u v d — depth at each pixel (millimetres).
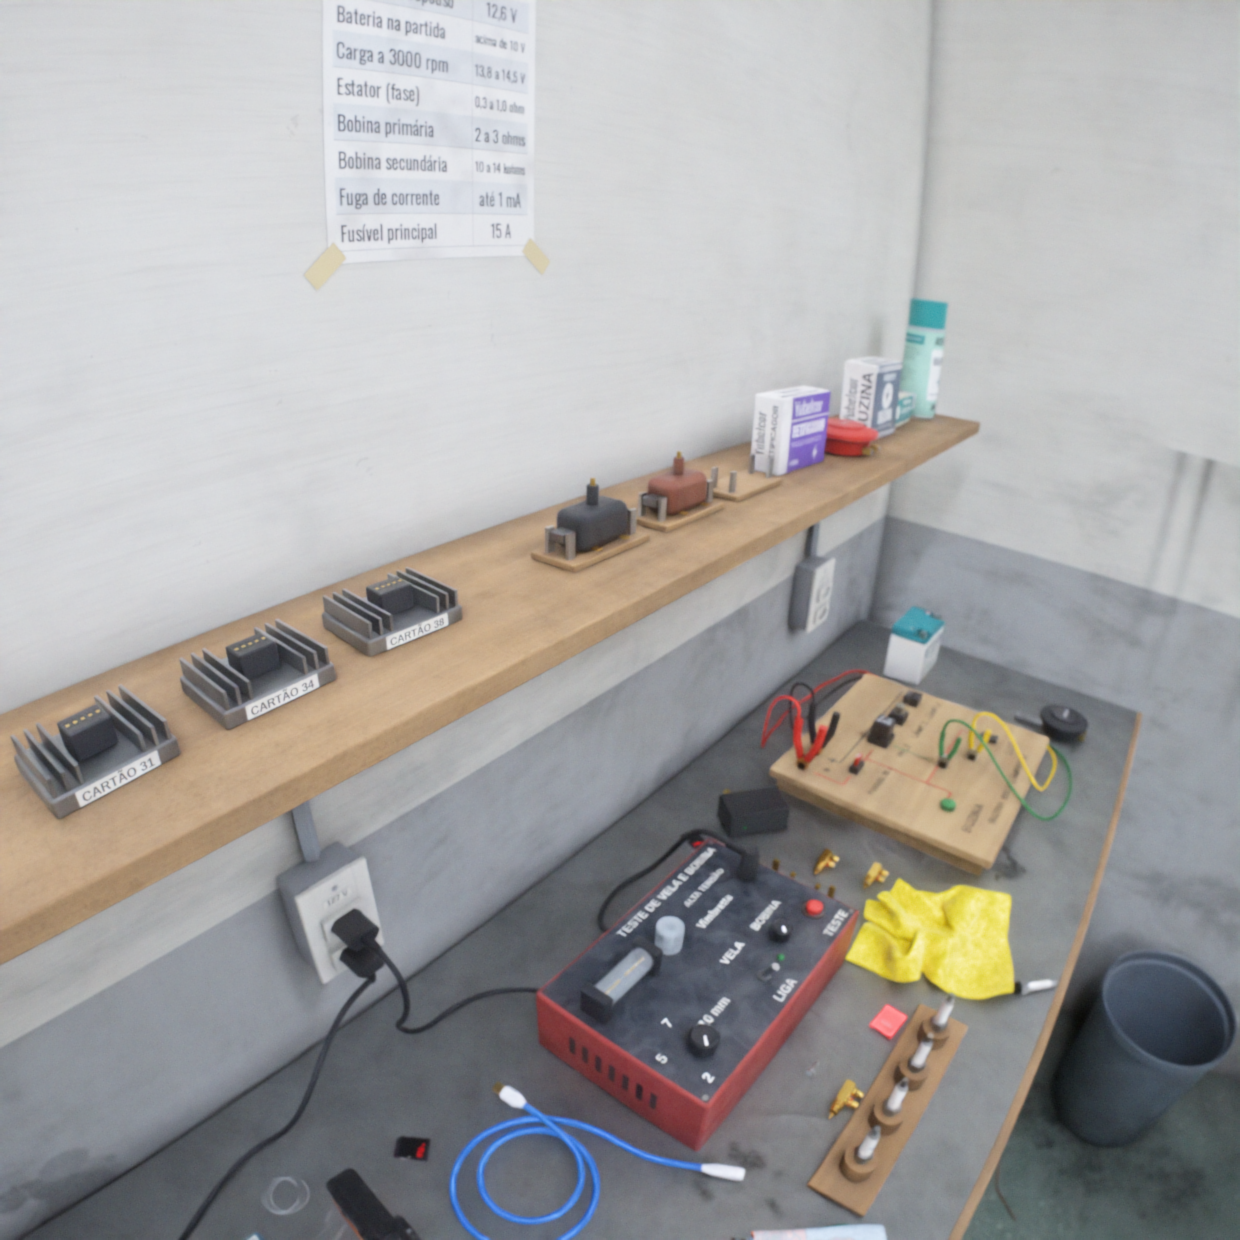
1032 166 1170
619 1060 660
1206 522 1187
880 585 1674
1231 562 1175
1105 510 1307
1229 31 850
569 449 782
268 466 535
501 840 892
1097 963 1580
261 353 502
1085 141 1092
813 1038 755
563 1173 622
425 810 775
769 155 894
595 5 609
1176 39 915
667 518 733
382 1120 661
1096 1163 1289
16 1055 473
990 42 1118
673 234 801
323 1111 663
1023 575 1455
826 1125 661
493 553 665
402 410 611
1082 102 1066
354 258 531
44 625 436
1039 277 1241
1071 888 930
